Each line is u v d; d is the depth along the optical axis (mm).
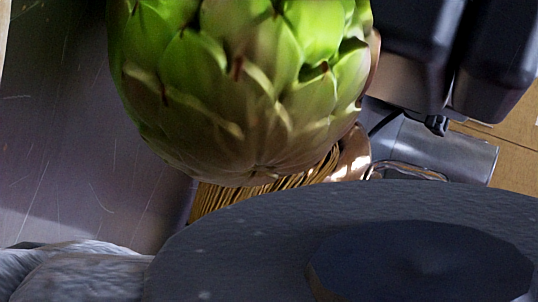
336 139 262
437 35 331
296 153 252
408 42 332
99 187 321
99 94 293
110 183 330
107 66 291
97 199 323
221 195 416
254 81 237
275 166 256
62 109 269
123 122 322
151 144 258
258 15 237
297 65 240
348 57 248
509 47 349
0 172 244
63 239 304
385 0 333
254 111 241
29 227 274
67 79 265
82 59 271
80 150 293
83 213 314
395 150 1735
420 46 332
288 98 241
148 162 364
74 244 78
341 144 601
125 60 253
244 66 236
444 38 332
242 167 253
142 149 352
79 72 272
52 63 252
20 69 235
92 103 290
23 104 244
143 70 246
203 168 254
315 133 250
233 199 424
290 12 239
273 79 239
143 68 246
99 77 288
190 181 434
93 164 308
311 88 243
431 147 1730
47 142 267
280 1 241
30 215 272
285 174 261
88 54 274
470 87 387
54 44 249
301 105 244
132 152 342
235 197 424
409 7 332
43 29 240
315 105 245
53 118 265
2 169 244
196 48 237
